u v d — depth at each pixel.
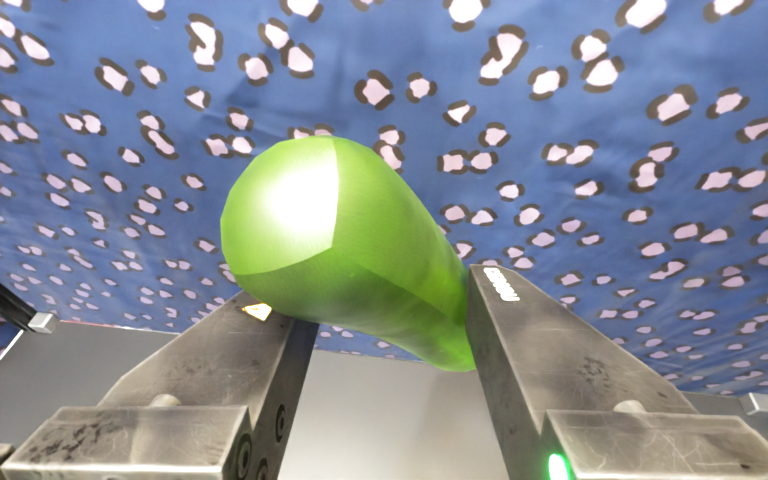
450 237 0.284
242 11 0.185
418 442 0.392
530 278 0.308
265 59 0.201
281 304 0.084
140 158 0.264
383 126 0.222
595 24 0.170
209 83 0.215
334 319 0.094
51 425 0.068
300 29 0.188
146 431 0.067
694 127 0.200
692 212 0.240
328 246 0.074
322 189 0.076
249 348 0.097
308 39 0.191
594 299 0.318
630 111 0.198
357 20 0.181
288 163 0.080
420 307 0.115
